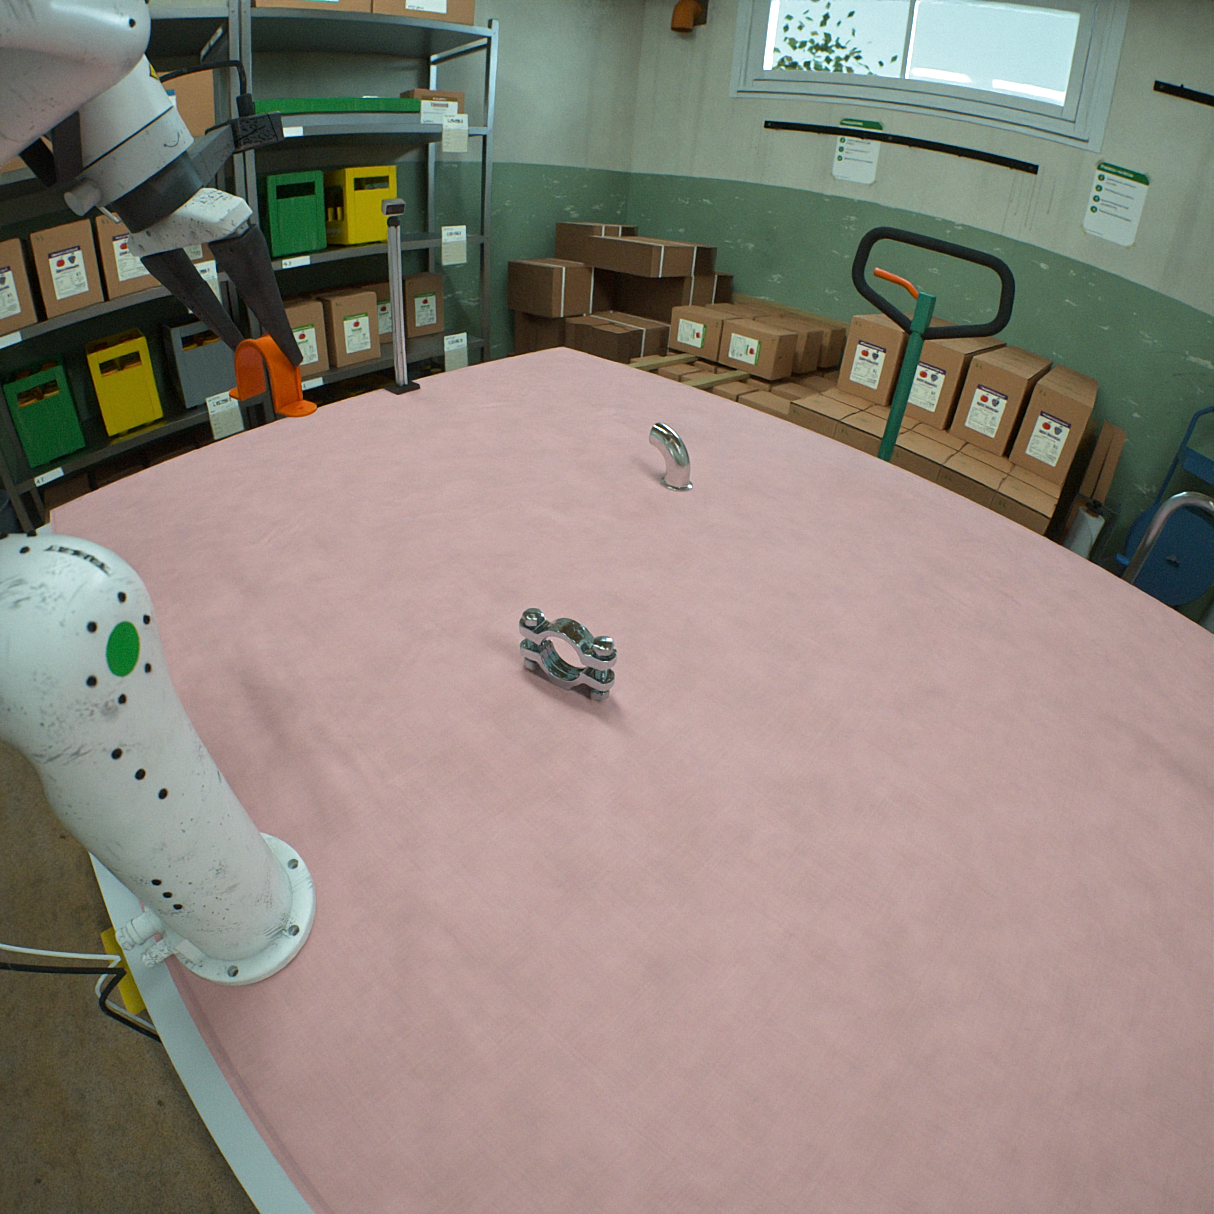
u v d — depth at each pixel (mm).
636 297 2711
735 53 2117
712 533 820
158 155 226
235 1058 277
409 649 597
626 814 468
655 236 2985
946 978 356
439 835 437
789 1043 326
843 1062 313
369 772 476
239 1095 258
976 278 1987
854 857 443
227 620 605
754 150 2356
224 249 288
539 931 384
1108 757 529
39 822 1049
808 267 2495
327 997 325
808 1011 344
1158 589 1778
